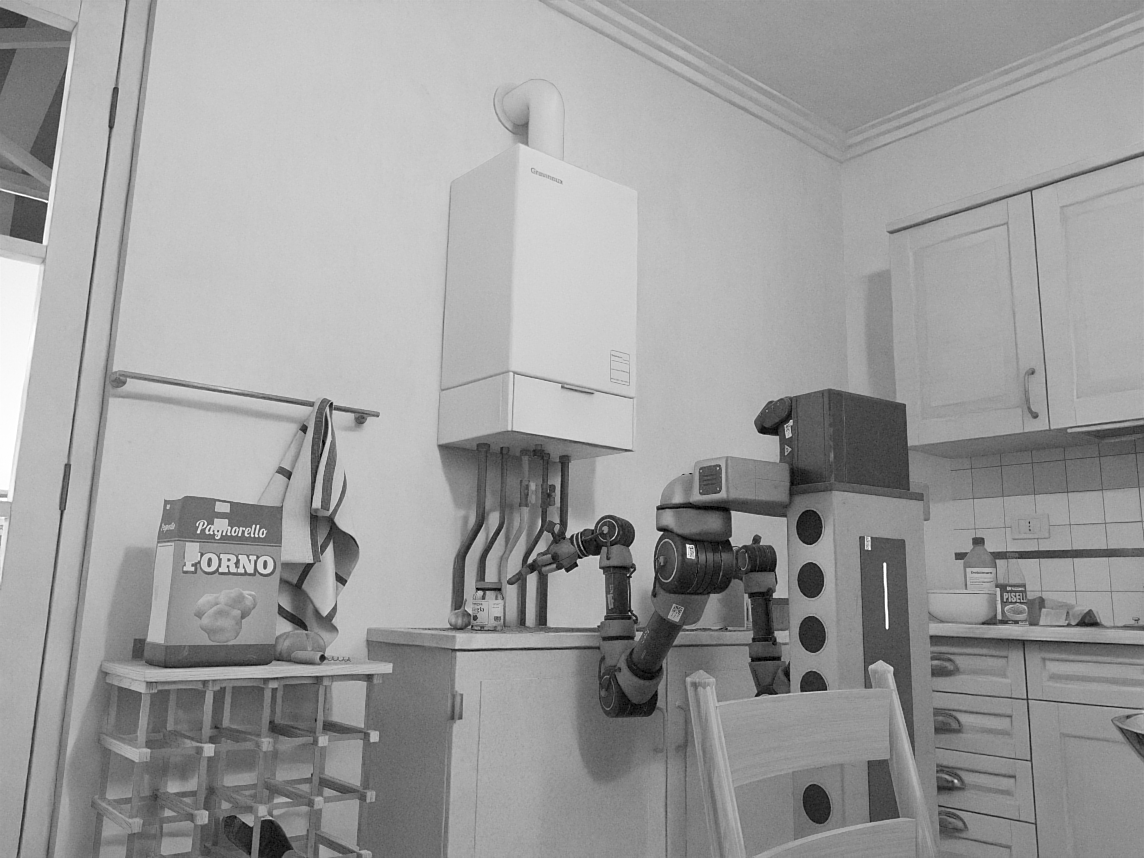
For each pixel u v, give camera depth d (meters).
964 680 2.458
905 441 1.777
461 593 2.261
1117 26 2.907
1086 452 2.851
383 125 2.342
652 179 2.974
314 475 1.982
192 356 1.958
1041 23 2.923
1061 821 2.232
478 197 2.328
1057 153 3.060
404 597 2.205
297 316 2.123
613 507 2.677
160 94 1.987
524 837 1.902
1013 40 3.014
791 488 1.705
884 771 1.586
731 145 3.268
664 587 1.735
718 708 0.797
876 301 3.503
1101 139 2.958
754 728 0.851
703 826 2.234
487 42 2.601
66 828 1.697
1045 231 2.716
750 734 0.844
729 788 0.770
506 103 2.580
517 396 2.123
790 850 0.828
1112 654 2.199
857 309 3.562
